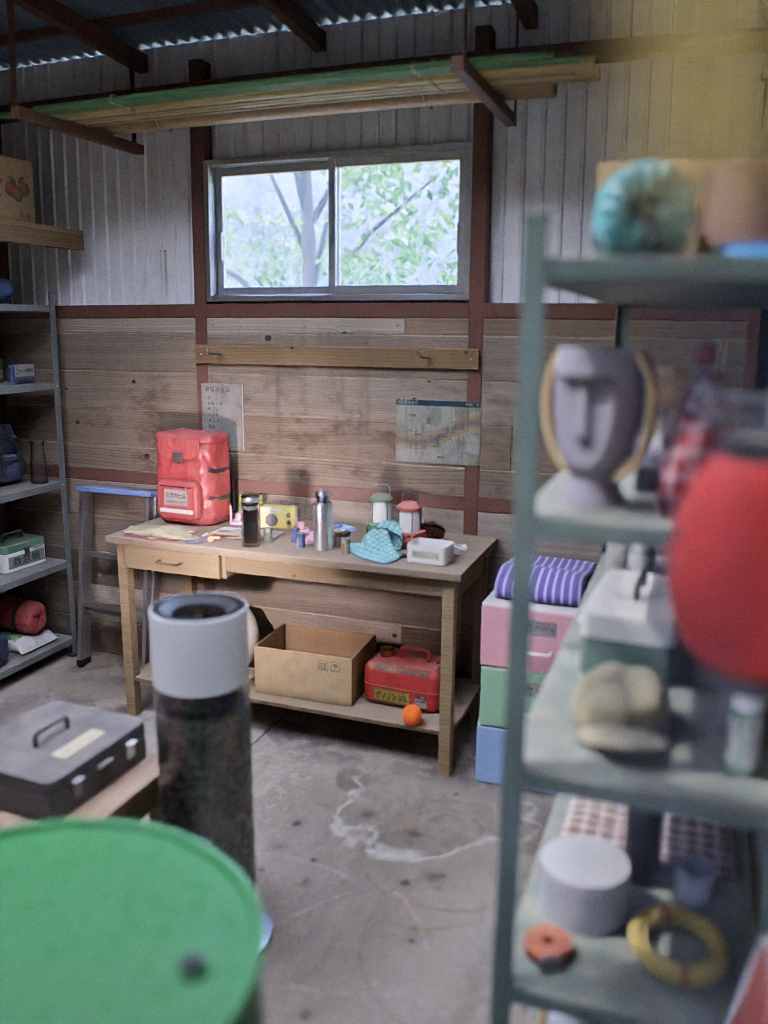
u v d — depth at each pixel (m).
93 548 4.256
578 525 1.268
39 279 4.182
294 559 3.193
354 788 3.095
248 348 3.721
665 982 0.154
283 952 2.259
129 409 4.026
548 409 1.420
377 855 2.695
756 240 1.374
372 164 3.422
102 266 4.041
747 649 0.936
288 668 3.410
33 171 4.077
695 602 0.139
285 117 3.252
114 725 2.311
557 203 3.279
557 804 2.044
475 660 3.565
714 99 0.119
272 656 3.423
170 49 3.704
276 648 3.644
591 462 1.335
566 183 3.253
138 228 3.935
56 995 0.965
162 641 2.027
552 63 2.523
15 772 2.053
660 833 1.708
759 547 0.902
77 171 3.980
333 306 3.571
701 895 1.646
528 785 1.375
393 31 3.366
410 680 3.293
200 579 4.067
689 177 0.125
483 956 2.250
